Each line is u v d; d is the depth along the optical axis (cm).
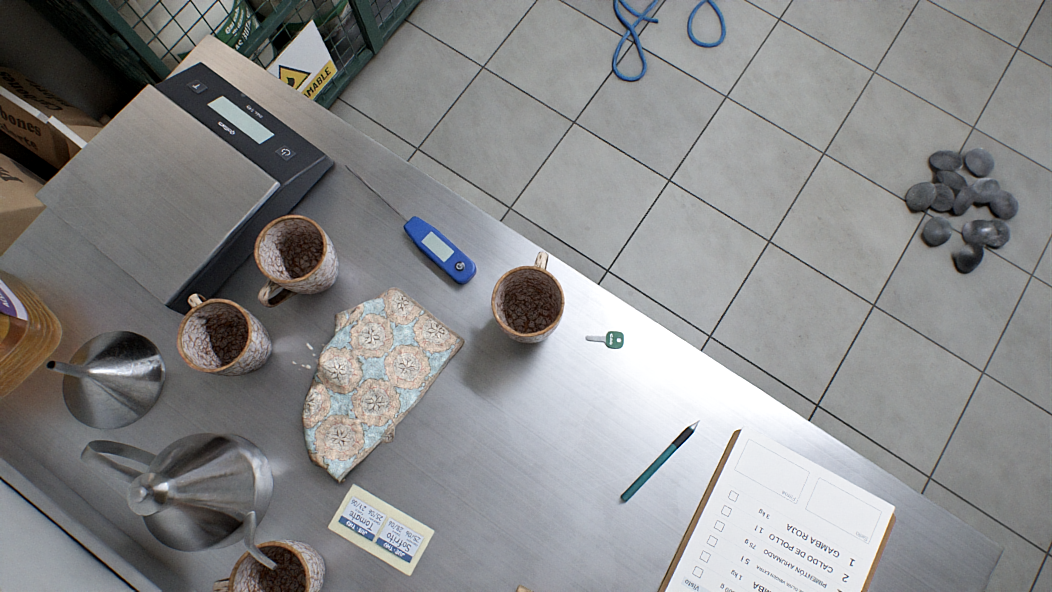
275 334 90.3
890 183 194.2
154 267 84.8
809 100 201.1
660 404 88.1
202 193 87.5
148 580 76.7
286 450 86.3
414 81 202.1
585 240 189.2
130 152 89.0
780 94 201.5
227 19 158.3
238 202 87.2
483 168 194.8
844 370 179.9
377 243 93.7
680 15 208.6
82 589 70.5
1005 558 167.7
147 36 152.2
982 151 193.0
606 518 84.4
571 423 87.4
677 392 88.5
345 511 84.2
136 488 67.6
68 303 91.3
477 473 85.7
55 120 137.3
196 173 88.2
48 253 93.1
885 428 175.9
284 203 91.6
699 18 208.4
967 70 204.1
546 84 202.1
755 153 196.4
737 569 82.5
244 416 87.4
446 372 89.1
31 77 164.8
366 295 91.8
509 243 93.8
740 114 199.7
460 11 208.6
